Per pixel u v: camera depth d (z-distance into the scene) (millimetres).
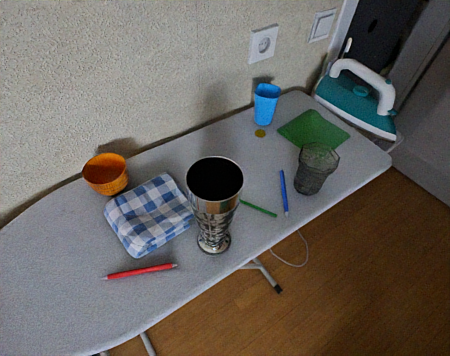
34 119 530
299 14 730
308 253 1491
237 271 1417
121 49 533
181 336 1230
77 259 531
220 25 619
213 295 1341
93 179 608
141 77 597
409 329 1284
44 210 593
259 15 660
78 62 505
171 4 528
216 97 767
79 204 605
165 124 728
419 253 1517
